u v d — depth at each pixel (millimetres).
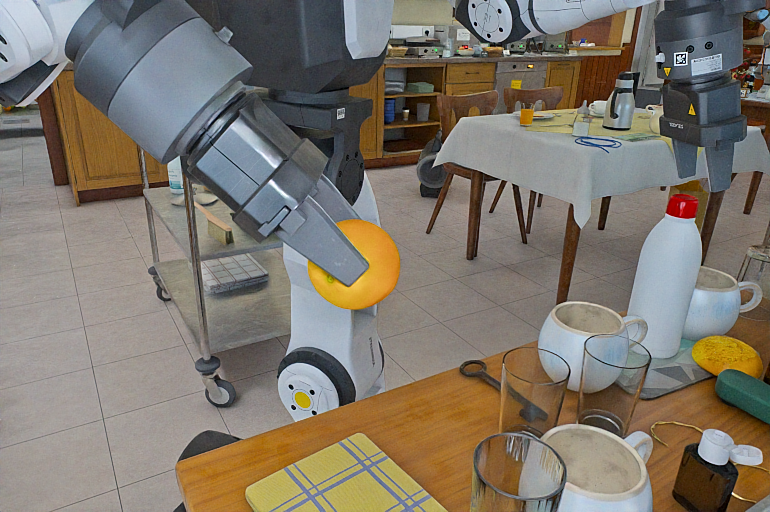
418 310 2525
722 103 637
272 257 2517
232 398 1847
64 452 1662
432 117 5104
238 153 340
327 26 685
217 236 1800
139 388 1953
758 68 4025
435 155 3935
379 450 550
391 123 4893
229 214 2045
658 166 2424
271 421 1811
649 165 2380
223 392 1838
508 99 3496
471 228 2990
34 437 1717
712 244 3380
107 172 3766
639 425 608
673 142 728
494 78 5129
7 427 1755
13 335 2249
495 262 3048
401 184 4436
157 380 1998
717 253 3248
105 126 3665
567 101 5695
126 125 346
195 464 540
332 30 690
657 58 654
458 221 3654
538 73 5339
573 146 2236
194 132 348
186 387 1964
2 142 5477
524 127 2591
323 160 408
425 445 572
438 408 626
